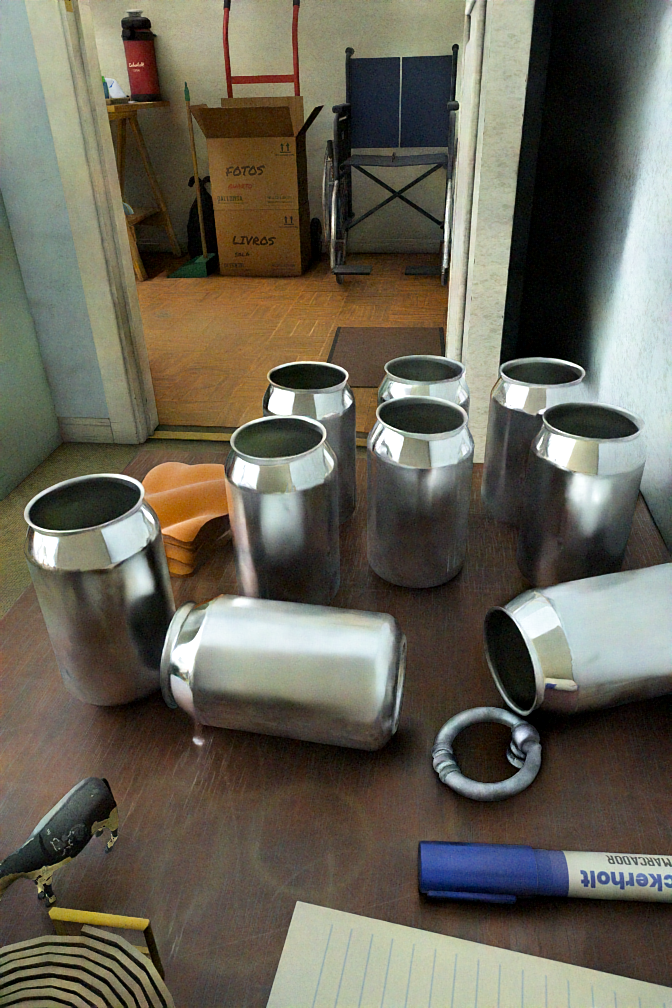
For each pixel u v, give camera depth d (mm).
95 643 348
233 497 400
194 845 312
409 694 385
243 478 389
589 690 335
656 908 284
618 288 735
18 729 371
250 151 3127
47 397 1785
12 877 269
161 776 344
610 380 749
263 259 3363
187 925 282
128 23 3249
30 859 274
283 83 3469
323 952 265
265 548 404
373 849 308
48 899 291
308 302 2995
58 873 302
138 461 632
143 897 293
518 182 1425
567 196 1052
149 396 1881
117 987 230
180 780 341
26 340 1681
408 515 427
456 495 426
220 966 269
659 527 572
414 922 281
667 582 358
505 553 497
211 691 331
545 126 1311
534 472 425
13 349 1630
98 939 245
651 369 612
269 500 387
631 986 252
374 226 3752
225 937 278
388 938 269
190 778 342
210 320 2804
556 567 434
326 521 408
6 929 283
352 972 259
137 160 3742
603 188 823
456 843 293
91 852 310
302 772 344
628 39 742
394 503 427
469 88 895
